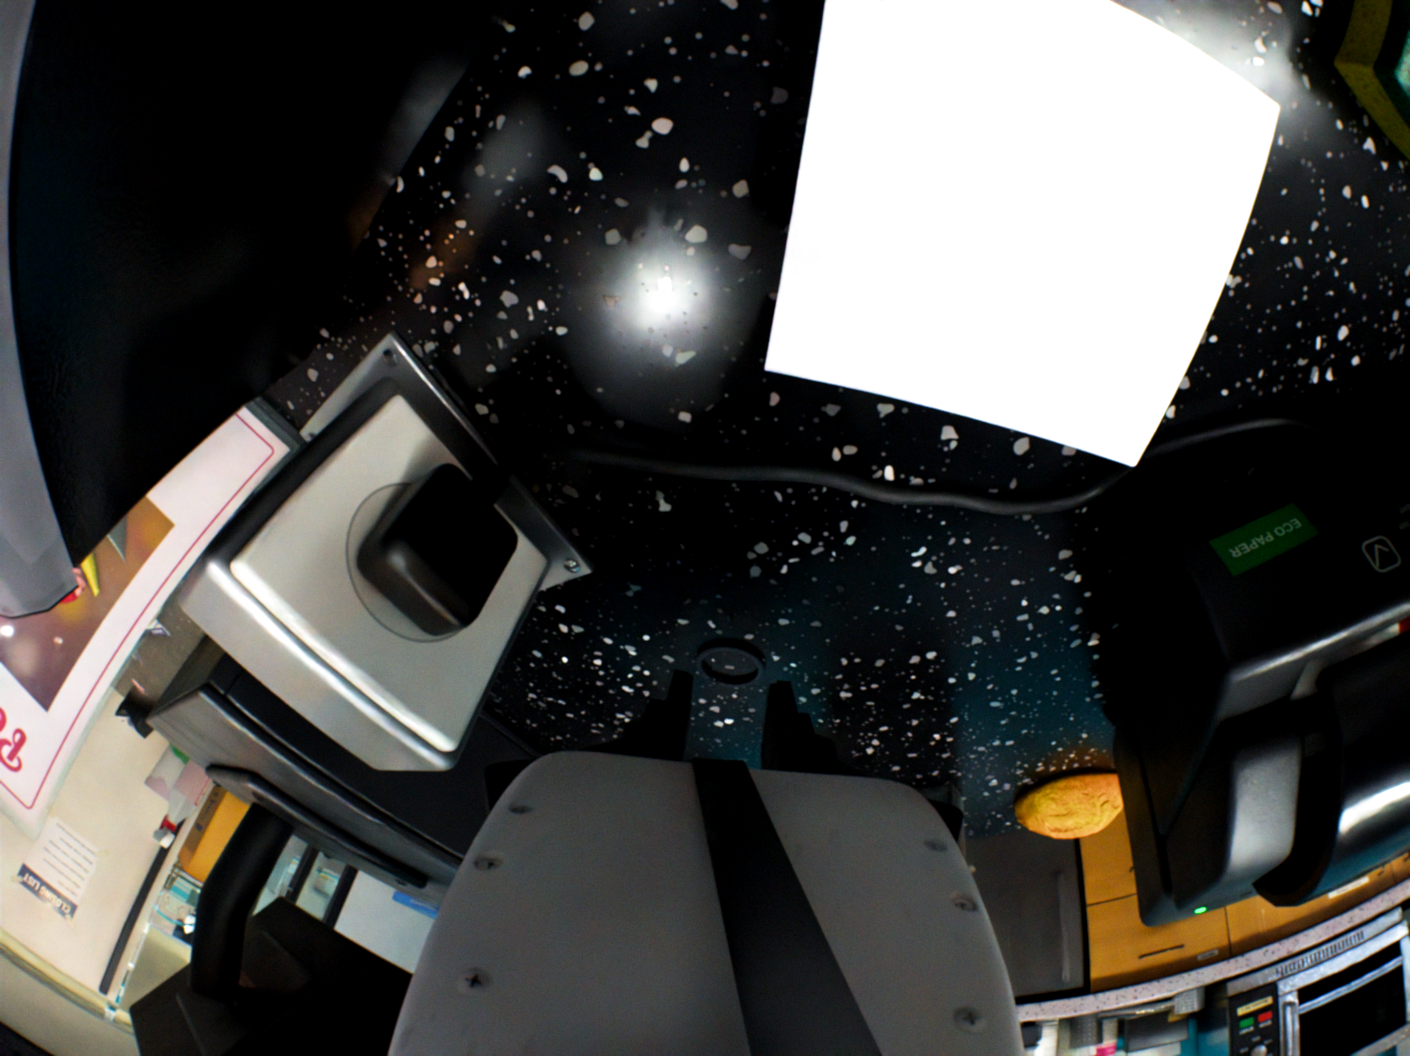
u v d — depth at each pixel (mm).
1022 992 865
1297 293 94
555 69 110
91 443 76
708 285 146
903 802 113
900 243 99
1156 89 61
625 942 67
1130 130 69
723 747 314
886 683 246
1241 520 113
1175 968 676
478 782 312
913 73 76
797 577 212
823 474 172
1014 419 119
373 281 159
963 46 69
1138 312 93
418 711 146
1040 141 77
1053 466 158
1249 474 136
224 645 144
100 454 82
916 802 114
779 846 87
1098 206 82
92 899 798
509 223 142
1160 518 129
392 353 172
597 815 100
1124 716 203
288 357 159
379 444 159
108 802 982
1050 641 209
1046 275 95
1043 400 113
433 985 56
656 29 101
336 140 89
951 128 81
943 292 104
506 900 74
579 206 136
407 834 260
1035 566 185
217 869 278
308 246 116
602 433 186
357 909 2199
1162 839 150
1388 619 64
